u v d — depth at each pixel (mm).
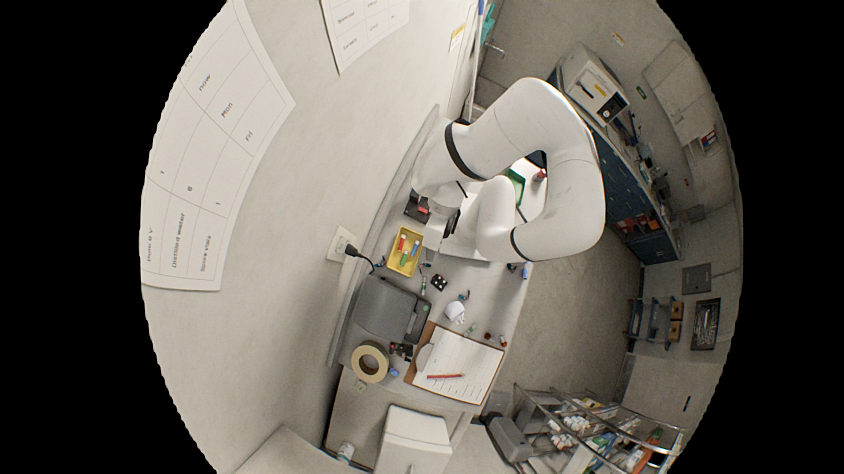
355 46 150
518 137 177
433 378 542
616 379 1577
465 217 536
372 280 463
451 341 572
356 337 534
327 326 416
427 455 360
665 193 998
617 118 1007
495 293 622
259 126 92
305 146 171
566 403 1202
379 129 346
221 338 83
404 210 613
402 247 591
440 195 353
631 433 510
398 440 371
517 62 1253
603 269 1785
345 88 186
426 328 570
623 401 1250
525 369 1458
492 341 579
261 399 144
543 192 723
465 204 559
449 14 304
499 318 609
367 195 434
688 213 883
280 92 96
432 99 594
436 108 650
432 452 364
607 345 1633
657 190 1042
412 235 611
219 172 65
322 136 194
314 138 180
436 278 541
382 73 245
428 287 595
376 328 434
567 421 838
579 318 1623
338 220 334
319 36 95
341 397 521
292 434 191
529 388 1428
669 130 617
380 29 165
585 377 1520
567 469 457
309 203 224
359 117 256
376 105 286
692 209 793
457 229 568
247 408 104
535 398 1217
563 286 1649
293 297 239
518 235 238
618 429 507
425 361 541
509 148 197
